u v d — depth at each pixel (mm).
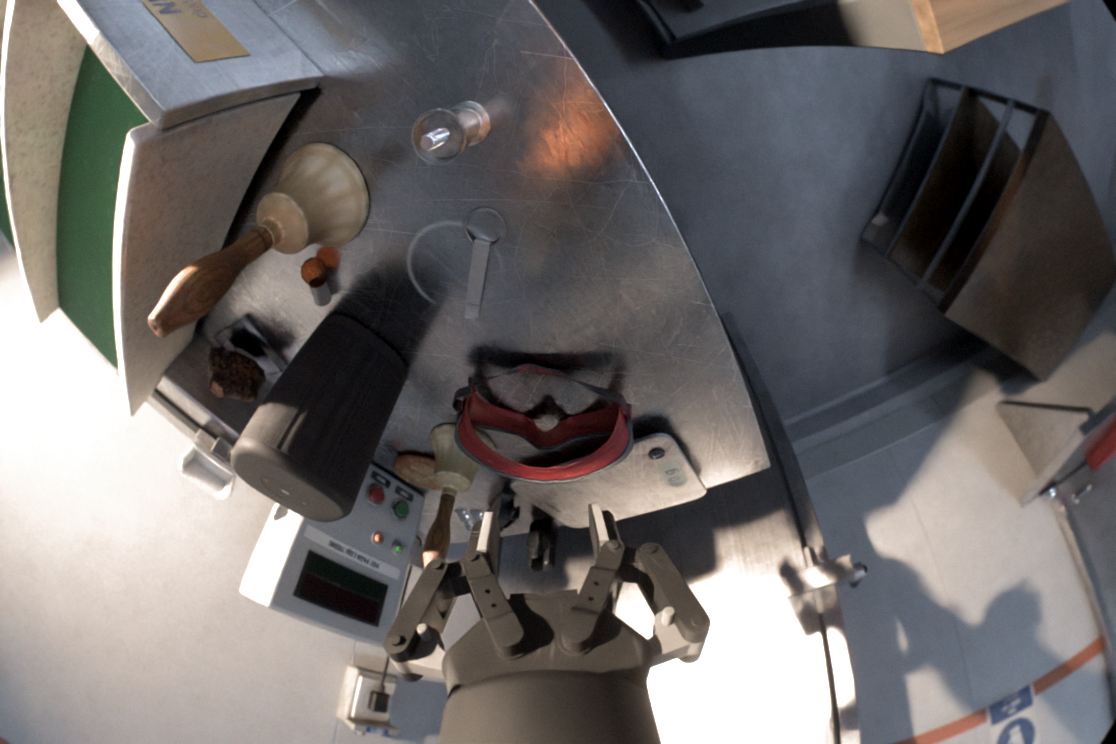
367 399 277
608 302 272
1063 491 411
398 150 201
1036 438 548
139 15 52
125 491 319
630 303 271
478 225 237
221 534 438
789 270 1026
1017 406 653
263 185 213
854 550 1008
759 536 551
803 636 393
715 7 474
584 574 724
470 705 78
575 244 242
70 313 186
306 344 271
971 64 374
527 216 230
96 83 77
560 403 357
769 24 229
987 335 573
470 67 165
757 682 388
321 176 192
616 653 110
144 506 339
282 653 425
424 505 529
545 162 204
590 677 84
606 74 719
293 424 217
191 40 80
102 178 120
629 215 223
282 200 171
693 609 123
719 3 466
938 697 450
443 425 397
